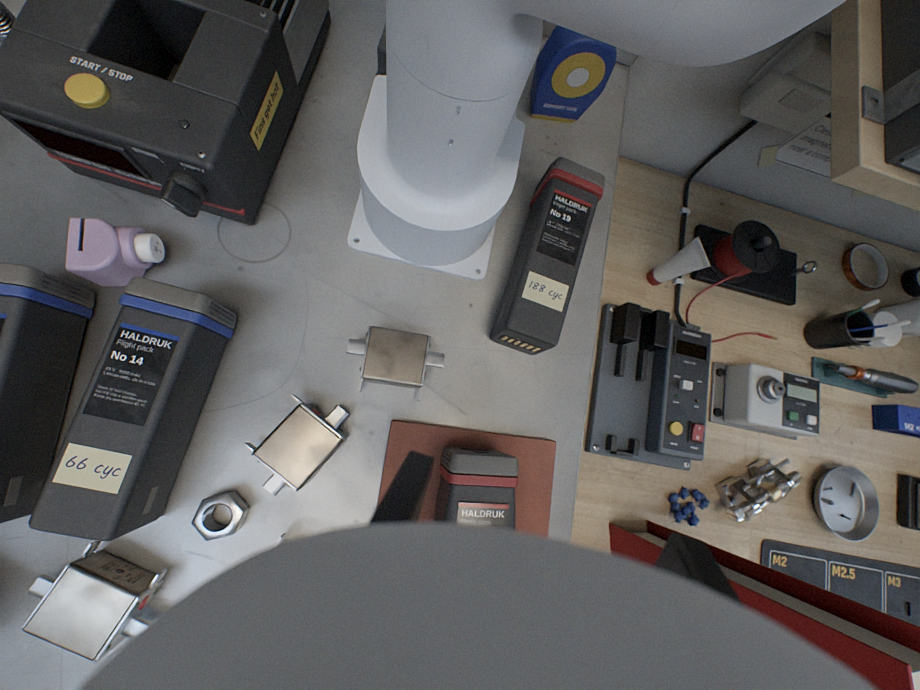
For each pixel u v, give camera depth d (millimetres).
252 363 320
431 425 332
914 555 590
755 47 151
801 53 399
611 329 528
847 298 644
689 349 513
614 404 514
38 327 258
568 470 358
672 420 493
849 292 647
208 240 328
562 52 335
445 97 197
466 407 349
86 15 255
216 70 266
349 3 390
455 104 200
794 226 646
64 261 305
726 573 366
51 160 314
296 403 322
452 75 184
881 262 662
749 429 561
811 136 511
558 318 318
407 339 317
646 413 521
